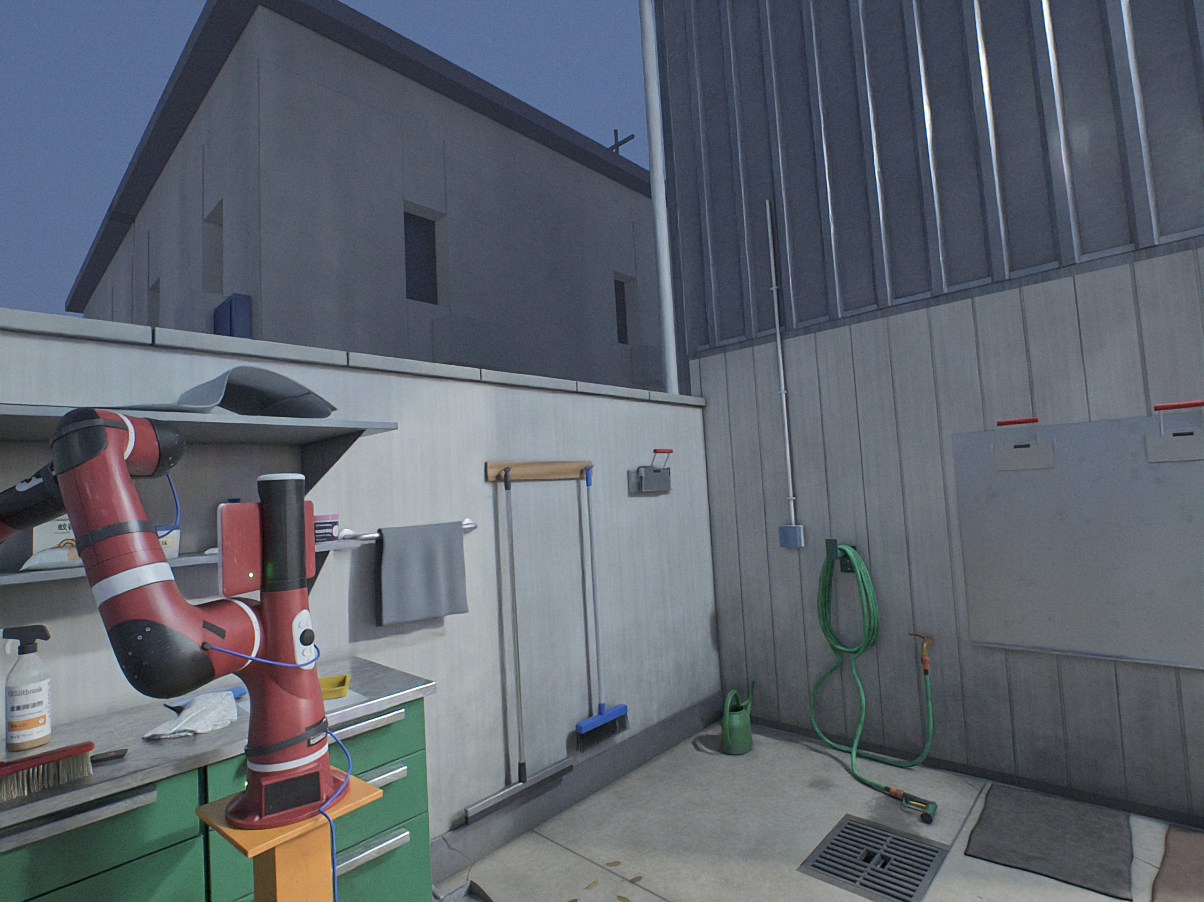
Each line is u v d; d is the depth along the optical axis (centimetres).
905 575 296.9
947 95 285.8
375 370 222.2
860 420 312.7
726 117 369.0
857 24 312.2
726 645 365.3
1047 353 258.6
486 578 249.6
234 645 103.4
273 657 109.8
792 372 338.5
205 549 177.5
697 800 269.7
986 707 272.5
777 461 344.1
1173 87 230.9
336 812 106.8
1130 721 238.2
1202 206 225.4
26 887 107.9
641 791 280.8
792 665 336.5
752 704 353.0
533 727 260.6
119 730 143.5
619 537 311.8
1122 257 241.5
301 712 109.6
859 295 313.6
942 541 285.9
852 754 289.6
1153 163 235.1
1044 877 203.3
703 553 366.0
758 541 351.7
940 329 287.4
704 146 378.0
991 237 270.8
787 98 341.8
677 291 395.4
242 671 110.3
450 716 231.9
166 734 135.9
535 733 261.1
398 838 156.8
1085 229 249.9
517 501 265.0
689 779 289.6
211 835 129.7
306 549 124.3
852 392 315.7
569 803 270.1
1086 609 248.2
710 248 373.5
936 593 287.4
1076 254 250.2
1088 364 249.0
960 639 280.1
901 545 298.4
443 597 222.8
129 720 150.3
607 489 308.3
